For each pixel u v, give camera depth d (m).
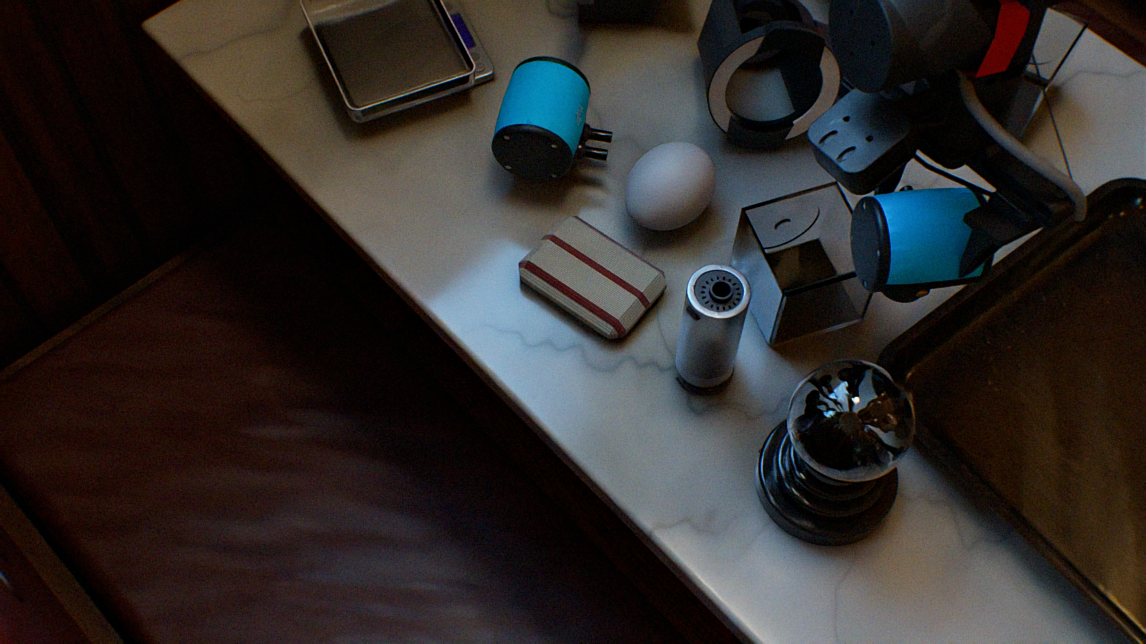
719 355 0.943
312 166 1.091
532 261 1.023
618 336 1.005
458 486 1.251
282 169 1.095
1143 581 0.926
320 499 1.243
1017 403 0.991
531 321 1.023
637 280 1.017
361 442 1.272
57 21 1.128
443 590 1.202
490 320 1.023
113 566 1.209
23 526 1.263
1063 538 0.940
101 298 1.409
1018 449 0.973
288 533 1.226
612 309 1.004
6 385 1.297
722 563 0.929
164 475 1.253
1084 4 1.607
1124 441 0.978
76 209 1.292
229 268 1.366
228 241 1.382
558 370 1.002
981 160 0.811
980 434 0.978
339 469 1.258
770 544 0.937
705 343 0.929
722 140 1.111
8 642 0.594
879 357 0.978
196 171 1.376
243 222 1.403
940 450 0.942
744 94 1.136
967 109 0.781
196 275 1.361
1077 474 0.964
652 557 1.720
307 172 1.088
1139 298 1.038
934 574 0.928
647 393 0.994
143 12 1.186
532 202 1.077
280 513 1.235
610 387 0.996
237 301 1.347
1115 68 1.154
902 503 0.954
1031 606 0.919
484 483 1.253
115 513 1.233
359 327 1.334
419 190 1.081
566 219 1.044
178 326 1.331
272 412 1.286
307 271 1.366
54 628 0.817
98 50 1.179
